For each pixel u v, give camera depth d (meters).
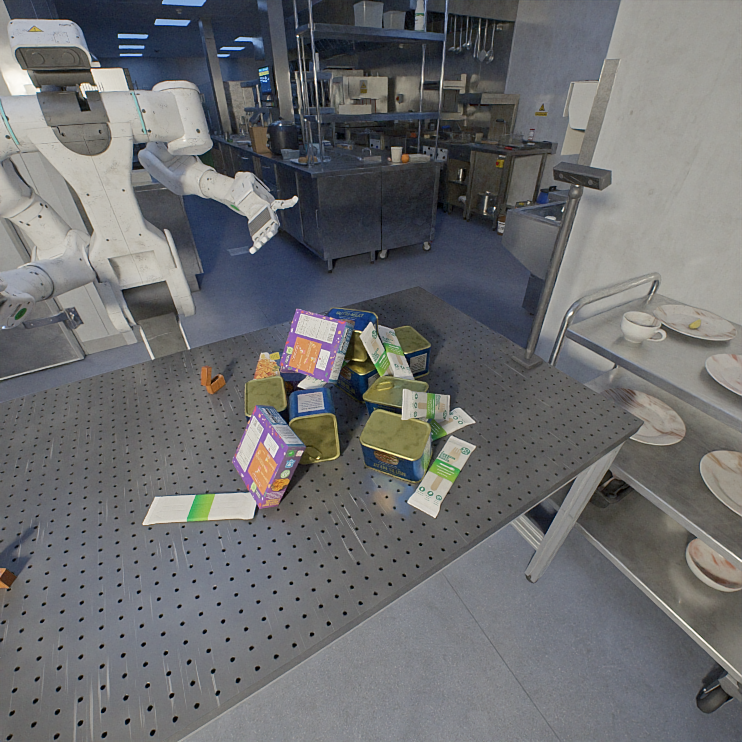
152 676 0.446
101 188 0.813
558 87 4.146
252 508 0.629
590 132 1.283
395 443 0.641
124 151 0.795
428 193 3.586
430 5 3.781
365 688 1.045
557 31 3.952
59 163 0.749
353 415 0.824
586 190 1.365
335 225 3.282
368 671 1.078
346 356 0.834
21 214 0.802
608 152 1.256
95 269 0.906
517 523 1.231
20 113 0.679
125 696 0.431
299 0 5.035
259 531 0.604
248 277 3.500
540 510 1.503
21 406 0.855
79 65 0.677
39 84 0.687
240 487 0.673
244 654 0.466
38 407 0.852
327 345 0.746
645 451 1.086
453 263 3.742
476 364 0.976
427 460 0.686
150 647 0.471
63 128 0.717
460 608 1.214
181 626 0.491
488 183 4.908
